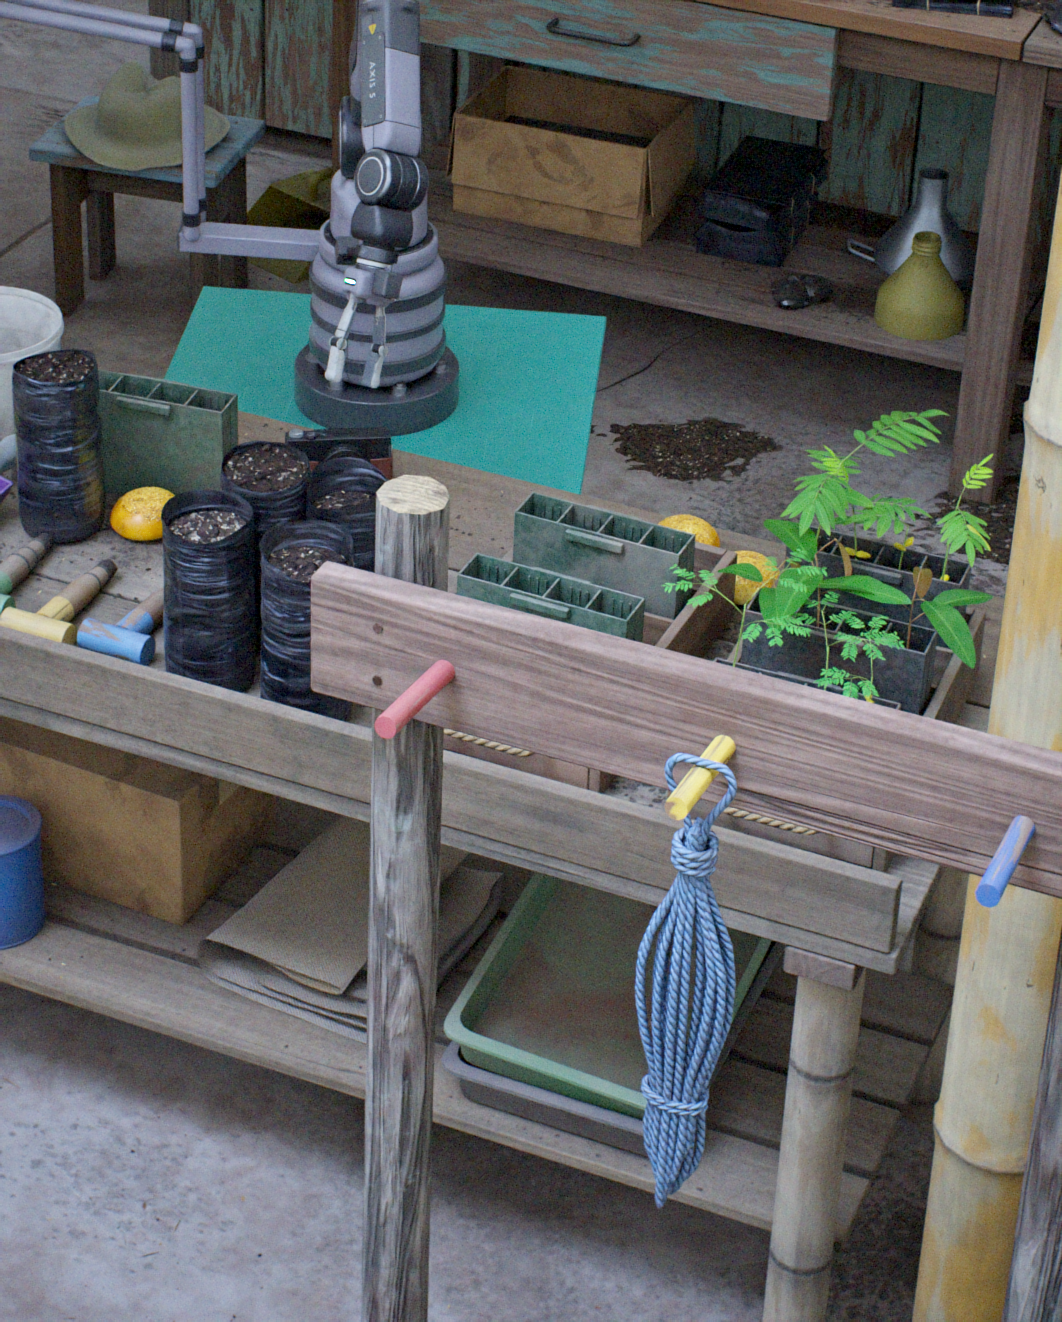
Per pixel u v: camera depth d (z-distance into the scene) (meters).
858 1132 2.812
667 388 4.600
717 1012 1.798
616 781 2.594
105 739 2.638
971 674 2.728
